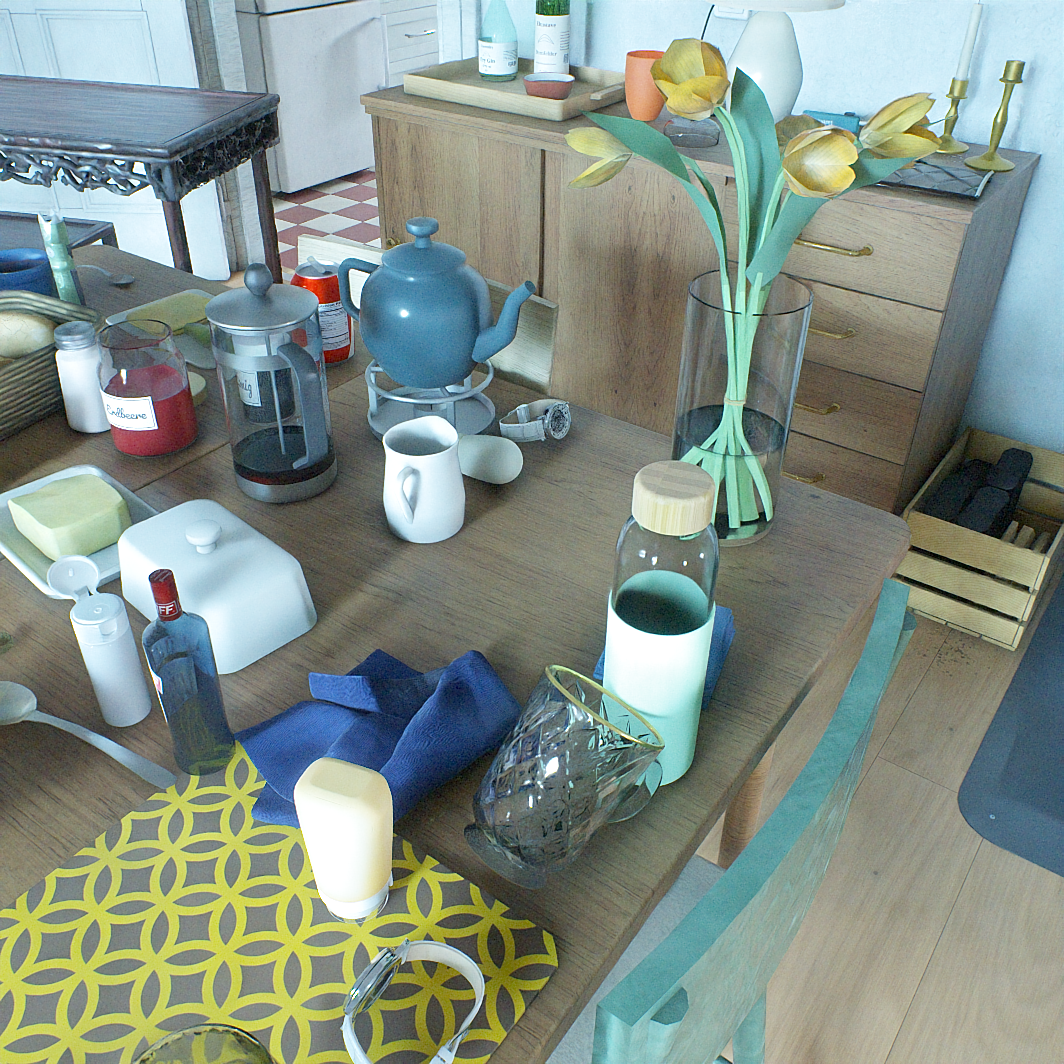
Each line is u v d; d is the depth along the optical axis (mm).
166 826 647
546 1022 548
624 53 2286
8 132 1774
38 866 626
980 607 1949
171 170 1738
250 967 568
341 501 961
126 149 1727
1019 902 1473
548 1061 799
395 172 2294
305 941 582
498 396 1137
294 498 954
